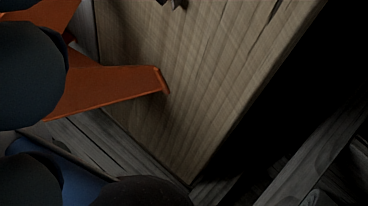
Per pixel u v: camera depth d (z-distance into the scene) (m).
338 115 0.576
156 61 0.502
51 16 0.428
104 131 0.868
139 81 0.518
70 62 0.583
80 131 0.861
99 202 0.138
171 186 0.148
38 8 0.419
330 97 0.933
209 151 0.595
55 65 0.107
